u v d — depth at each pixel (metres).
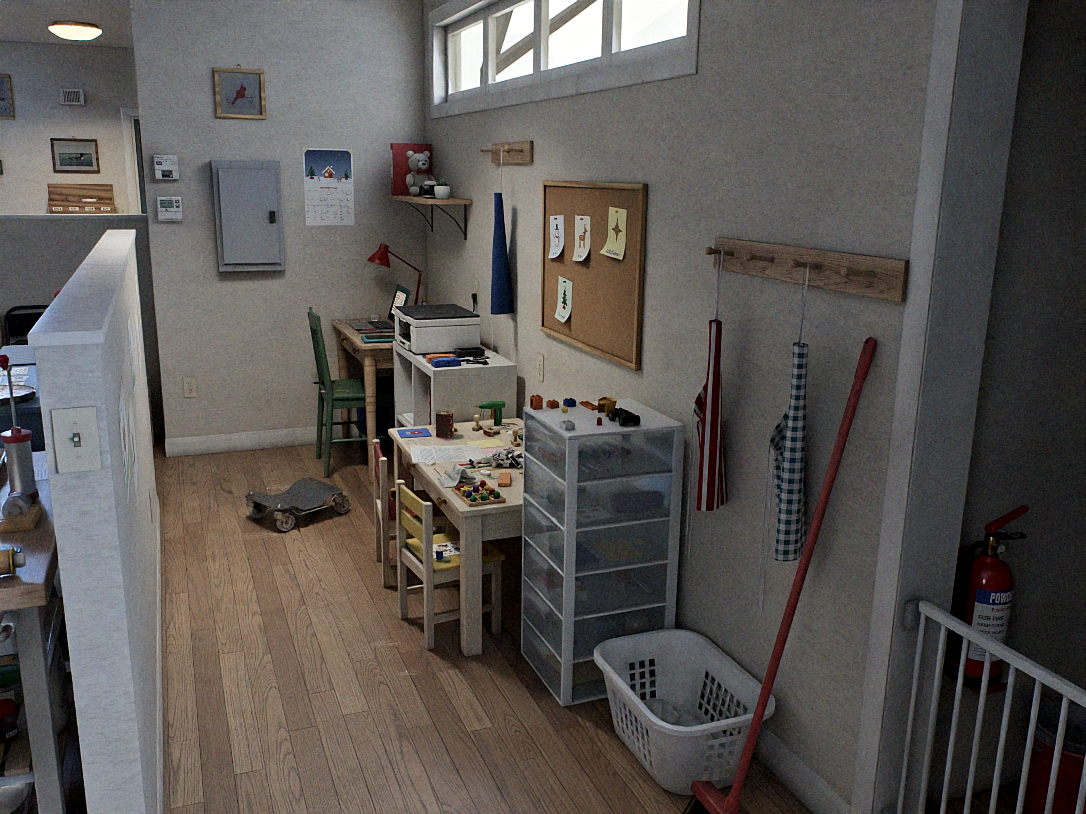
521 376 4.336
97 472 1.670
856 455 2.232
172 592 3.717
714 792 2.387
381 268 5.657
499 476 3.411
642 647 2.917
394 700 2.983
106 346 1.799
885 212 2.083
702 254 2.803
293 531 4.359
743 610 2.739
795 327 2.413
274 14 5.131
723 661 2.791
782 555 2.341
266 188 5.232
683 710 2.938
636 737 2.658
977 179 1.946
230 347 5.443
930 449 2.068
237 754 2.696
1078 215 2.232
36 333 1.579
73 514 1.672
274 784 2.567
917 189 1.981
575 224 3.607
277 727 2.829
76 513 1.673
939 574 2.166
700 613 2.971
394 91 5.452
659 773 2.558
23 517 2.044
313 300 5.554
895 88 2.027
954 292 1.992
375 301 5.689
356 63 5.342
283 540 4.255
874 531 2.193
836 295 2.256
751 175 2.542
